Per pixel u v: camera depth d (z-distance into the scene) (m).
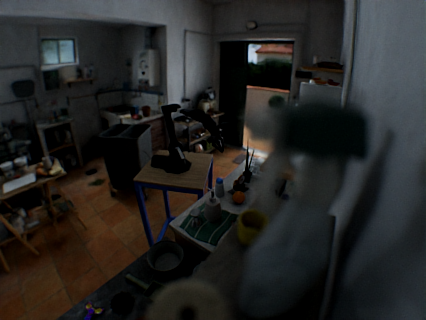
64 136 2.702
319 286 0.177
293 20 2.526
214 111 3.688
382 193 0.147
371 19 0.319
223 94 3.860
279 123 0.088
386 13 0.208
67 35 2.501
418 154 0.098
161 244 0.698
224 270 0.210
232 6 3.017
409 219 0.087
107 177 2.609
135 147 1.967
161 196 2.311
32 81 2.186
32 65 2.155
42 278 1.033
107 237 1.587
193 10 2.888
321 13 2.262
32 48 2.105
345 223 0.254
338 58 2.309
